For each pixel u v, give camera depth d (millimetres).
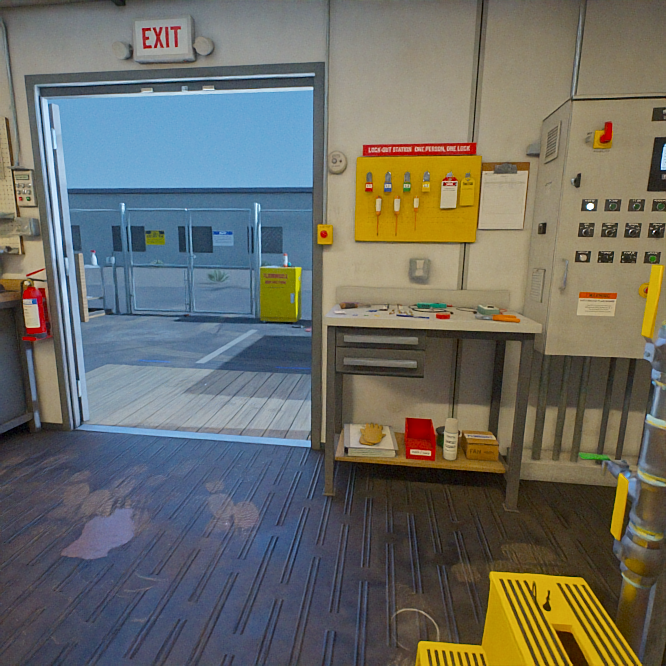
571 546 1684
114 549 1631
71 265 2629
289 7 2071
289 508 1906
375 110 2105
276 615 1346
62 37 2244
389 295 2247
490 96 2026
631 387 2059
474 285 2196
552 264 1806
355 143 2146
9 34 2279
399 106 2087
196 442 2546
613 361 2048
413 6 1999
